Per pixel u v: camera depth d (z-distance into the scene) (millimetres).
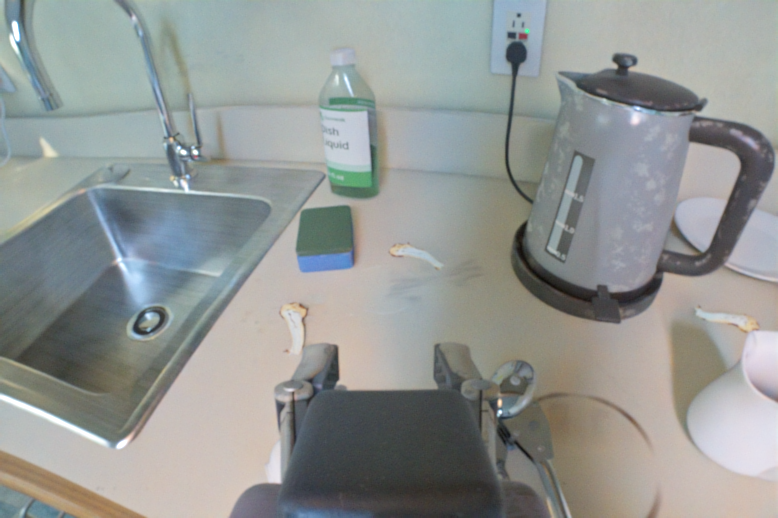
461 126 601
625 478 268
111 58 690
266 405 341
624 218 338
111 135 789
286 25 584
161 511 264
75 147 842
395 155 661
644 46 470
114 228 762
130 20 513
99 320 662
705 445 257
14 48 381
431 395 55
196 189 657
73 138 825
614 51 487
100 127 783
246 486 283
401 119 619
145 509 264
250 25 596
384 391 57
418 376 359
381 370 366
